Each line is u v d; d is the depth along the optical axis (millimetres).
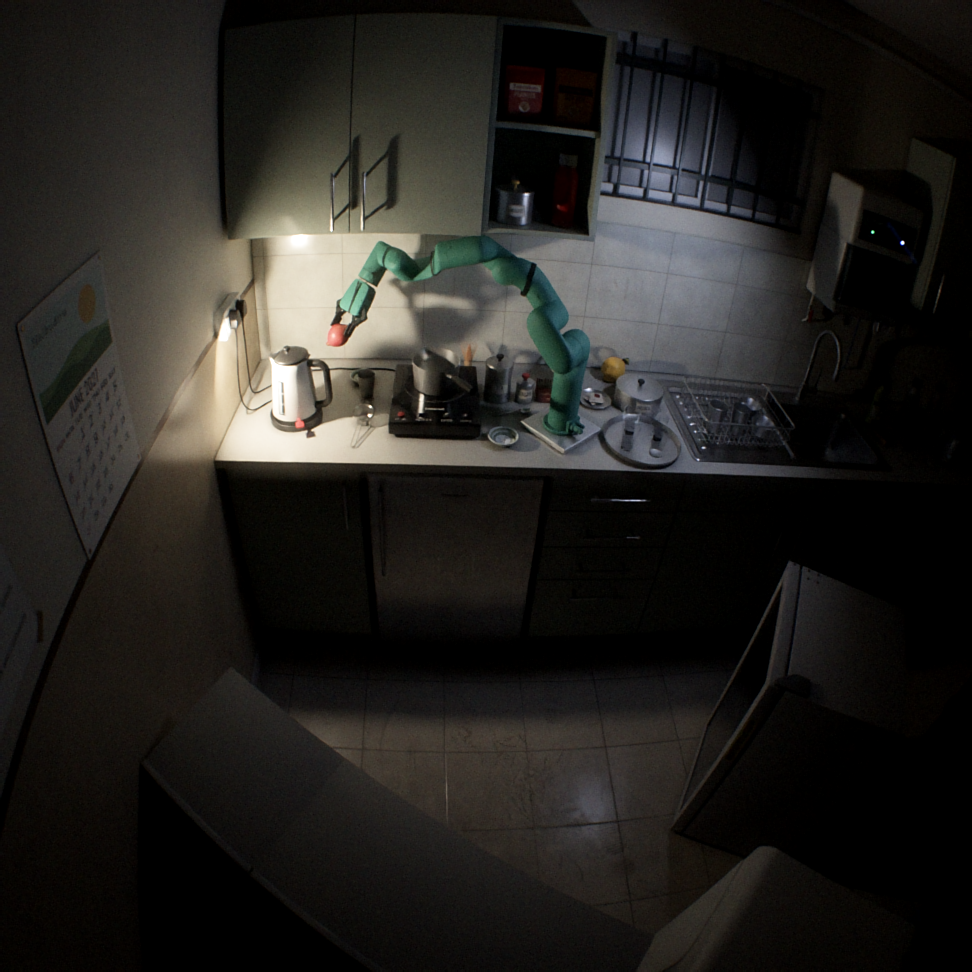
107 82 833
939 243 1760
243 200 1641
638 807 1986
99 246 972
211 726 1276
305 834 1120
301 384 1882
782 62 1671
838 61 1635
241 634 2090
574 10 1603
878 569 2369
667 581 2276
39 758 757
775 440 2151
